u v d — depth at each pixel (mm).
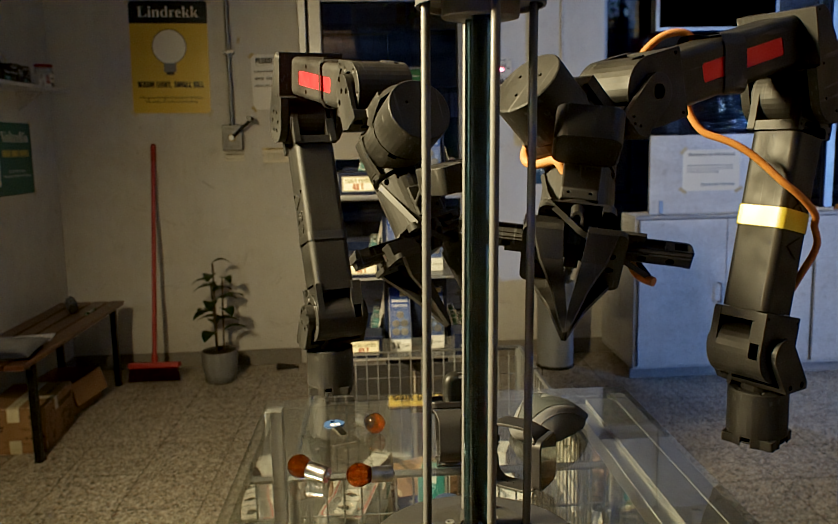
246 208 4327
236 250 4357
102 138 4229
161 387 4073
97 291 4345
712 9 4258
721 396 3743
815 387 3842
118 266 4332
